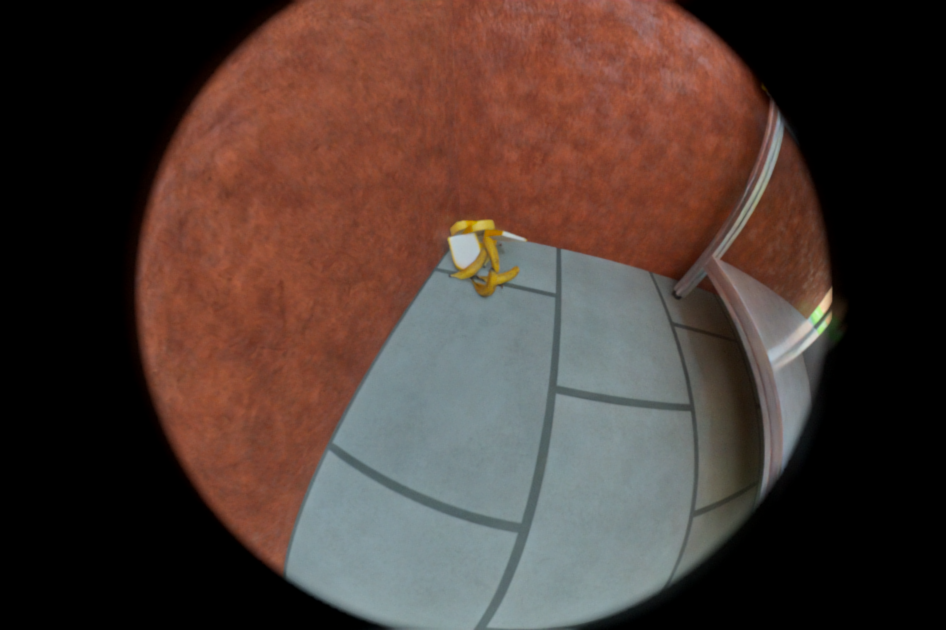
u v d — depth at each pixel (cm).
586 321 52.3
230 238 11.3
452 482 27.3
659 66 20.1
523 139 50.5
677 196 44.7
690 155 33.9
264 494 11.2
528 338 48.7
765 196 23.6
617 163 46.4
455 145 56.2
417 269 55.7
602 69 28.2
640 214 54.8
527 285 61.6
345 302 32.0
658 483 22.5
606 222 61.9
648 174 44.6
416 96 31.3
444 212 63.3
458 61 35.6
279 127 11.9
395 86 25.0
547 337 48.9
